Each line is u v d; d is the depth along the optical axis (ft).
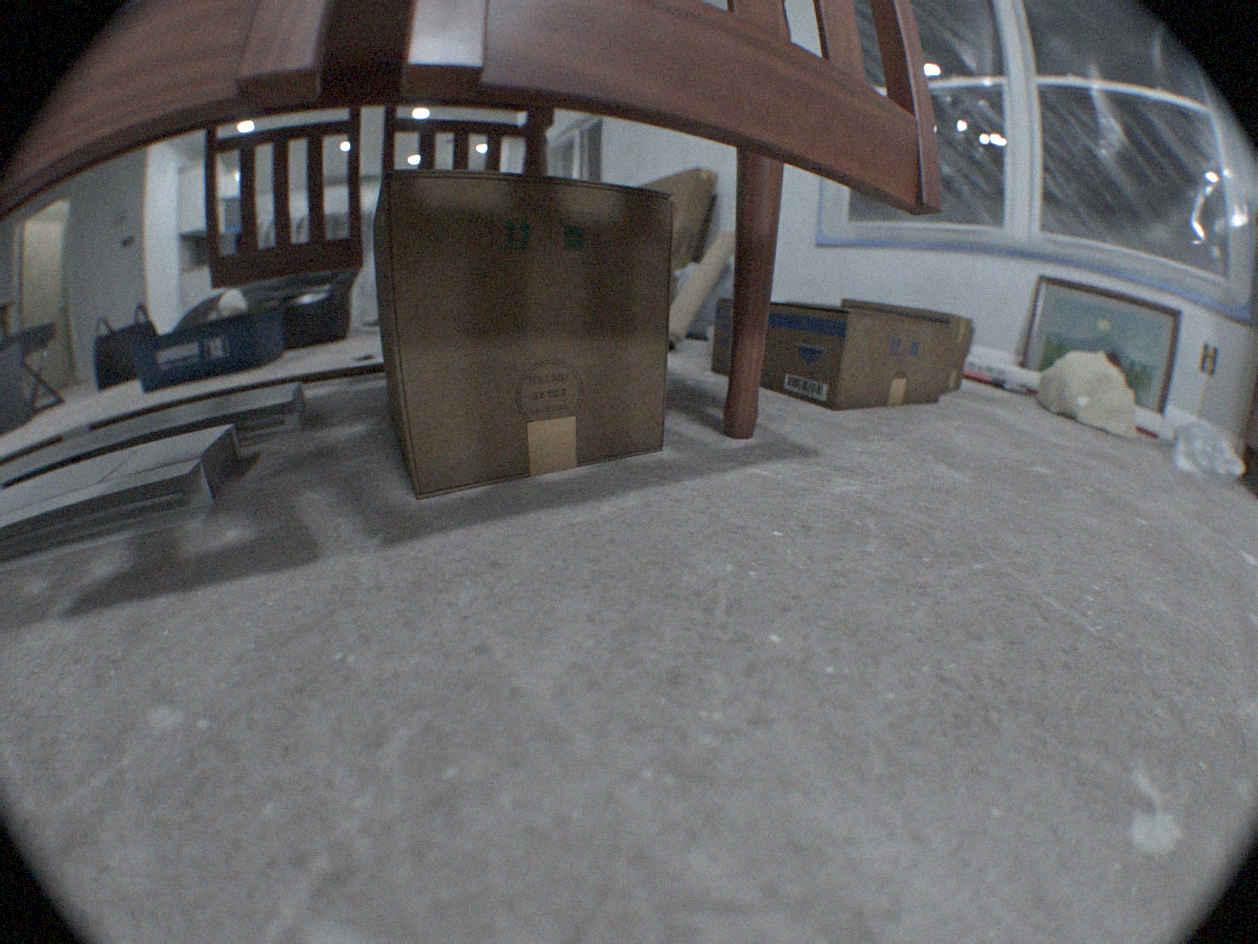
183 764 0.406
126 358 4.597
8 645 0.391
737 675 0.681
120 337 4.456
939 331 2.520
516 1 0.432
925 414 2.432
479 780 0.498
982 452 1.813
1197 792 0.279
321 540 0.992
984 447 1.890
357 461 1.480
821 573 0.941
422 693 0.618
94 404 3.299
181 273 10.886
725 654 0.723
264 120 9.650
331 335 5.914
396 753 0.517
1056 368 2.946
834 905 0.353
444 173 0.928
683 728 0.589
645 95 0.591
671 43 0.562
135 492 0.966
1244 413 1.988
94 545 0.835
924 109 0.883
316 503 1.172
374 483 1.310
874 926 0.321
